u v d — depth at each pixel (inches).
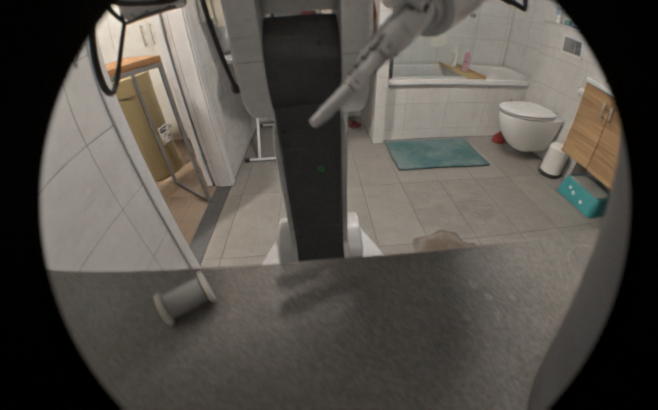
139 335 7.80
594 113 54.13
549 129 75.13
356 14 12.50
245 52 13.10
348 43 13.38
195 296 8.17
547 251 10.06
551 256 9.84
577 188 64.77
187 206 71.18
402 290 9.08
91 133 27.47
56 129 21.73
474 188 73.72
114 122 31.22
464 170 81.45
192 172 85.77
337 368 7.13
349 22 12.72
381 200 70.64
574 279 8.86
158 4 10.88
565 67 70.20
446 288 9.05
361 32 13.08
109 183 30.56
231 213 68.24
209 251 57.90
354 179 79.18
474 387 6.48
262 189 76.48
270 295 9.07
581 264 9.37
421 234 60.18
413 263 9.98
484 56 107.18
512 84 87.95
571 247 10.12
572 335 4.21
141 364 7.05
